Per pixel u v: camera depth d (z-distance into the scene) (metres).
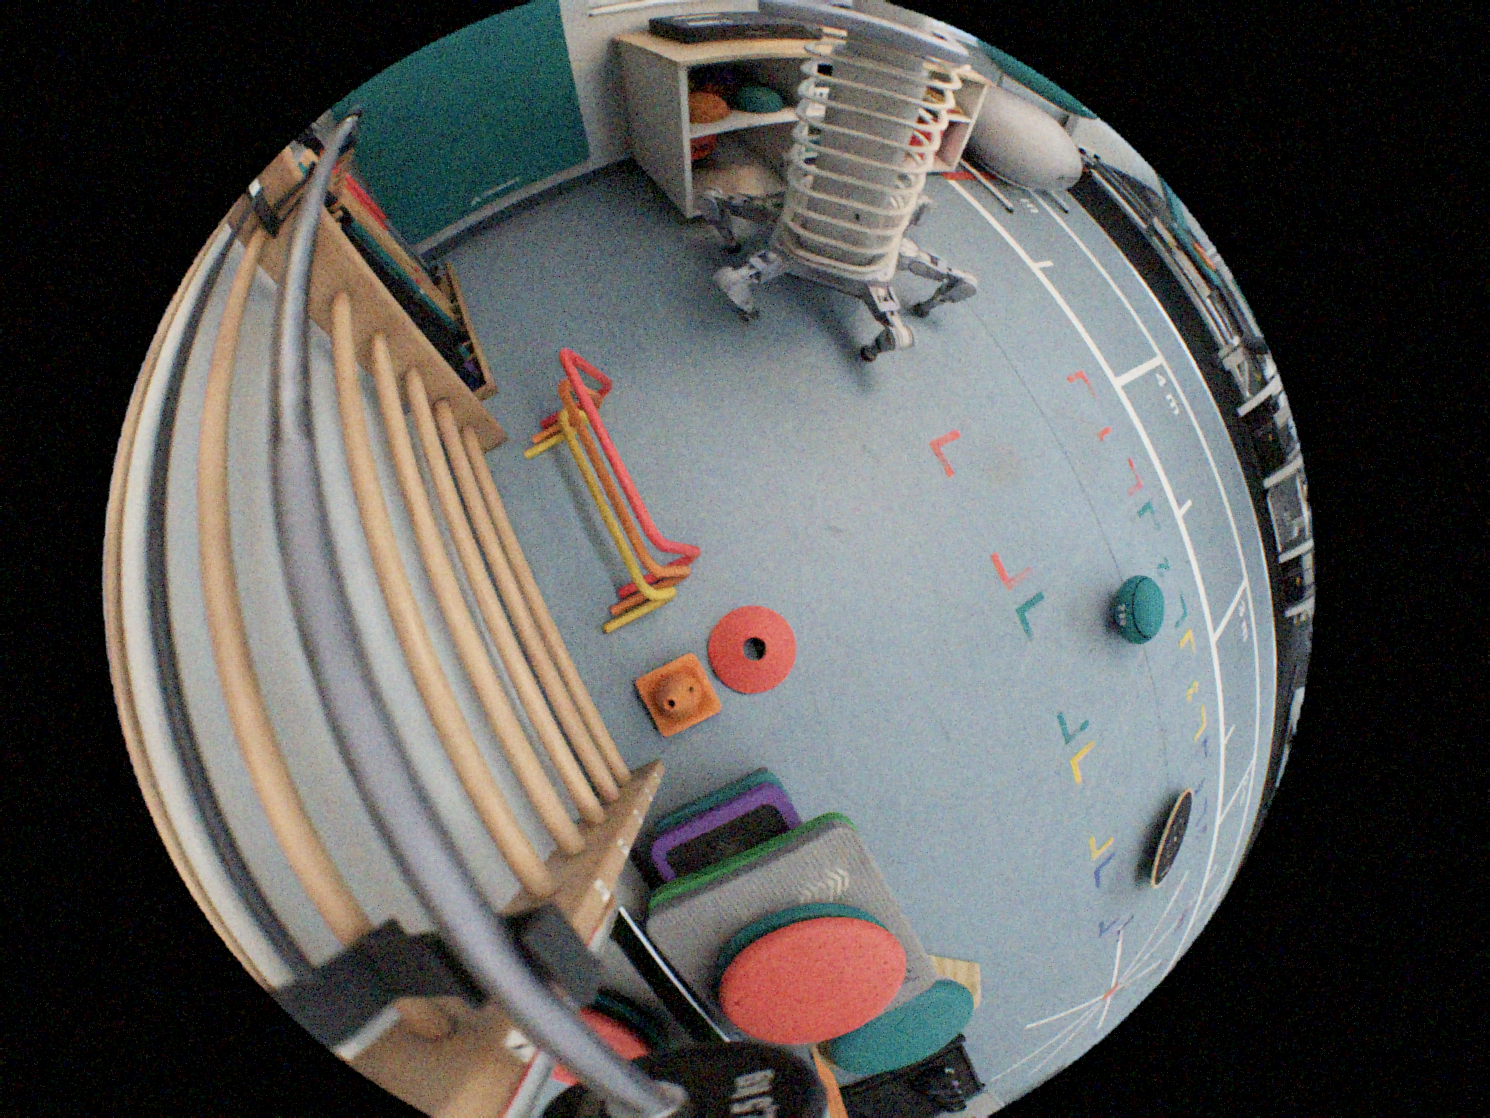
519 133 1.017
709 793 1.232
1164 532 1.314
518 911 0.194
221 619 0.219
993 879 1.191
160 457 0.138
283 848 0.198
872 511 1.322
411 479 0.694
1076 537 1.312
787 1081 0.168
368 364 0.788
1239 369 1.454
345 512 0.670
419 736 0.623
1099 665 1.264
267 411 0.190
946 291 1.222
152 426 0.202
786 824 0.987
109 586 0.074
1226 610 1.275
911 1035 0.984
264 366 0.490
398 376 0.876
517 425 1.358
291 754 0.356
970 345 1.387
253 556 0.407
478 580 0.824
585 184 1.476
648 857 1.218
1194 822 1.162
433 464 0.850
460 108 0.779
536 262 1.432
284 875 0.251
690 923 0.848
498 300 1.415
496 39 0.505
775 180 1.391
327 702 0.171
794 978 0.724
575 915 0.408
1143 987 0.966
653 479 1.335
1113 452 1.348
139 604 0.178
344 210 0.649
